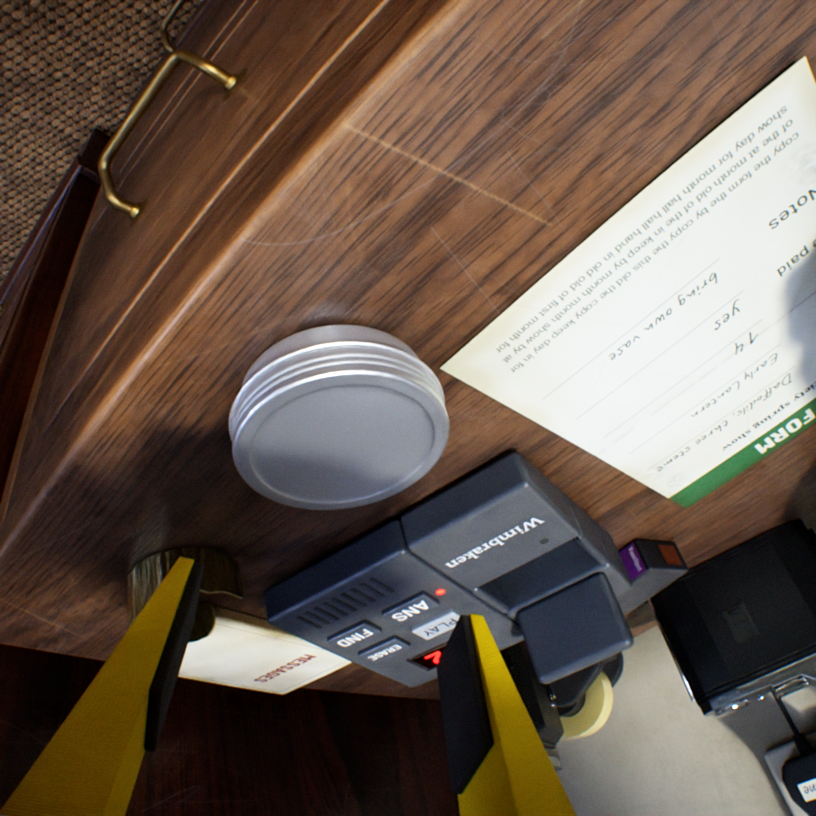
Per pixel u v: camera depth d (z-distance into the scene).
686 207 0.185
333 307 0.188
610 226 0.185
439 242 0.179
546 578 0.312
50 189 0.841
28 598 0.273
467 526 0.259
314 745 0.480
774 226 0.199
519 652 0.398
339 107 0.149
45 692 0.355
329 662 0.387
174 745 0.396
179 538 0.261
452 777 0.107
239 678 0.379
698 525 0.373
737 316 0.230
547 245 0.188
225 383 0.201
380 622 0.302
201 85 0.405
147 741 0.093
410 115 0.148
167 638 0.098
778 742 0.431
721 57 0.151
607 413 0.259
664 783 0.475
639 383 0.248
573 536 0.275
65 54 0.715
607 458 0.285
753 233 0.199
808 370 0.270
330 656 0.379
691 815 0.451
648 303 0.214
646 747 0.498
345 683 0.446
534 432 0.259
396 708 0.574
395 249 0.177
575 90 0.151
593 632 0.284
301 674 0.394
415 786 0.526
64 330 0.393
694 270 0.207
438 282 0.190
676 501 0.336
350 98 0.147
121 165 0.549
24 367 0.493
